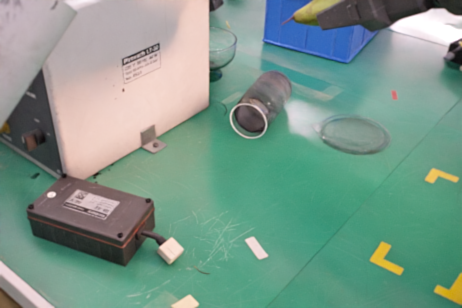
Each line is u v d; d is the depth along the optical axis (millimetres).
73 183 682
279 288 606
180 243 662
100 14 666
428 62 1105
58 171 738
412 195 748
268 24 1142
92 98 710
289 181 768
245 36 1197
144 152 820
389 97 980
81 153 733
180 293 598
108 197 661
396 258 648
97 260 636
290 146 841
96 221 626
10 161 794
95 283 607
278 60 1099
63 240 646
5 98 188
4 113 194
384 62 1101
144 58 758
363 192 751
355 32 1075
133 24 717
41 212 636
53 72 644
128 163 796
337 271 629
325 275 624
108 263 632
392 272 630
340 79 1035
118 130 774
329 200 735
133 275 618
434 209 724
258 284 611
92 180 761
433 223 701
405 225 697
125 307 581
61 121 683
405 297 600
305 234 679
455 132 884
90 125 726
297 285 611
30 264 628
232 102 951
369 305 589
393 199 740
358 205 728
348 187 759
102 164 775
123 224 622
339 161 811
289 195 742
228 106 939
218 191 746
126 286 604
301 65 1082
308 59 1105
